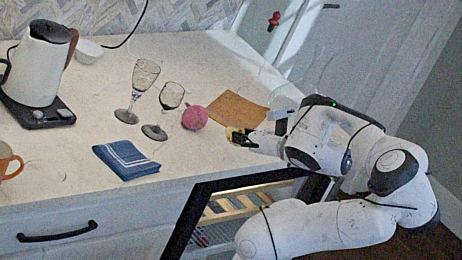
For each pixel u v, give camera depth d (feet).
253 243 9.018
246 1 13.285
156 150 10.703
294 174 11.910
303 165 10.041
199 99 11.785
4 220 9.412
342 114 9.793
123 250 10.781
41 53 10.090
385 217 8.813
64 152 10.093
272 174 11.632
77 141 10.310
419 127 17.992
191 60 12.395
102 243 10.492
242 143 10.567
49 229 9.856
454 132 17.981
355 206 8.901
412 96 17.086
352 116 9.713
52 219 9.796
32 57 10.112
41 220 9.707
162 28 12.600
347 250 16.502
